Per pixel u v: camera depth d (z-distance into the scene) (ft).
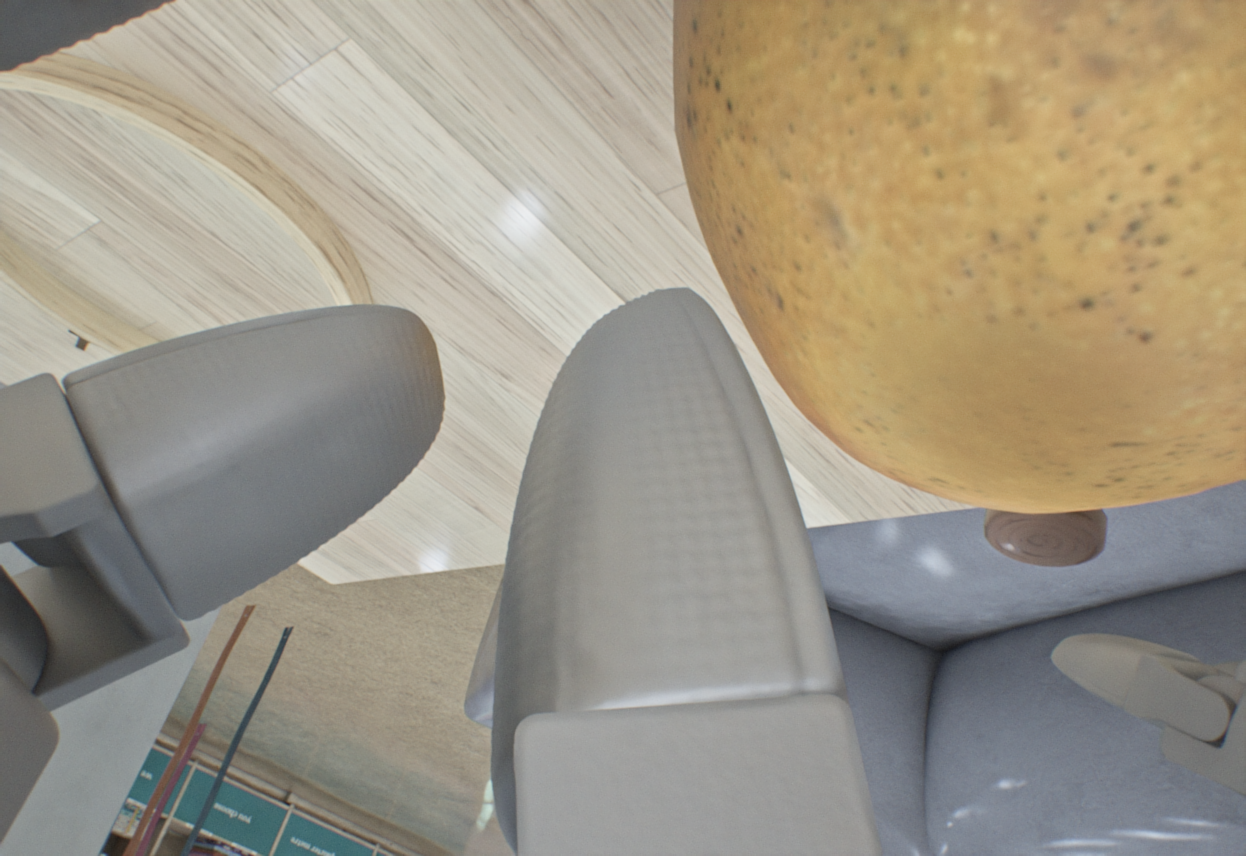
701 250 1.081
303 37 0.995
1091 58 0.415
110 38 1.068
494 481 1.628
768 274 0.558
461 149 1.058
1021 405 0.505
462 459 1.598
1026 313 0.470
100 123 1.183
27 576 0.364
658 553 0.179
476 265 1.204
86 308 1.518
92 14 0.211
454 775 16.967
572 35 0.908
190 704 18.156
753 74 0.500
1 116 1.223
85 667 0.345
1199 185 0.424
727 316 1.154
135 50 1.072
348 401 0.333
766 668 0.164
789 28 0.475
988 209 0.453
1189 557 3.635
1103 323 0.462
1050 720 3.983
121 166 1.237
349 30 0.972
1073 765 3.885
